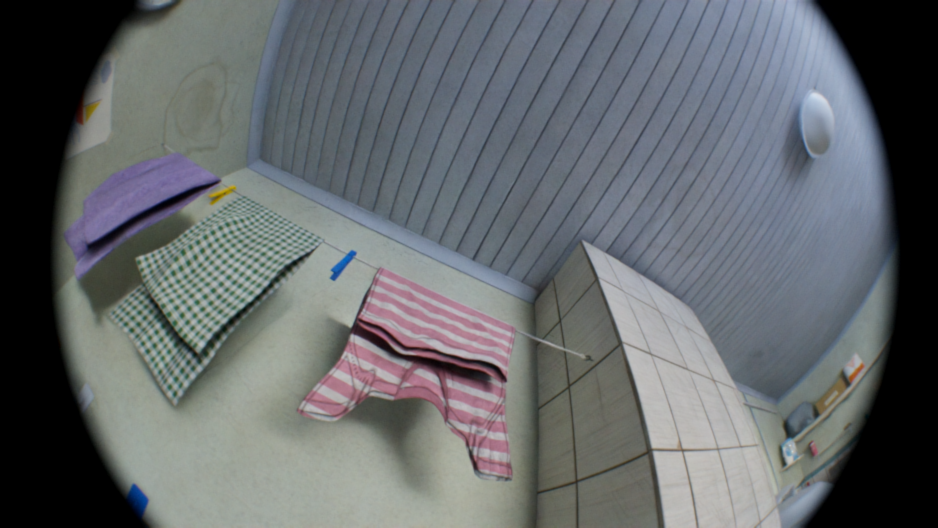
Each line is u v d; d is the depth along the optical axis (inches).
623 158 25.29
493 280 34.80
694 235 27.96
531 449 18.56
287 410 13.14
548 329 28.15
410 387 12.18
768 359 38.45
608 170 26.29
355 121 26.94
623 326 18.29
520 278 35.02
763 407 43.15
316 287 22.17
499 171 28.27
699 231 27.54
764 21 10.18
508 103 24.37
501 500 14.16
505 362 14.11
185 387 5.92
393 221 33.15
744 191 23.22
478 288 33.00
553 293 31.10
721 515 6.00
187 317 7.24
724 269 29.41
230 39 14.79
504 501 14.15
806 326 31.53
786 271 26.76
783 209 22.28
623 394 13.95
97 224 4.73
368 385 11.07
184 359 6.66
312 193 31.75
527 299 35.16
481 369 13.25
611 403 14.49
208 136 19.92
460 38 21.27
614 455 11.71
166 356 6.28
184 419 7.90
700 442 10.89
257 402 12.26
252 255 11.78
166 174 11.41
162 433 6.01
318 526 8.31
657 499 7.34
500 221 31.30
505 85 23.43
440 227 32.74
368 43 21.97
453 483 14.26
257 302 11.12
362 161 29.47
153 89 8.86
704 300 32.70
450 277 32.29
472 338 14.96
